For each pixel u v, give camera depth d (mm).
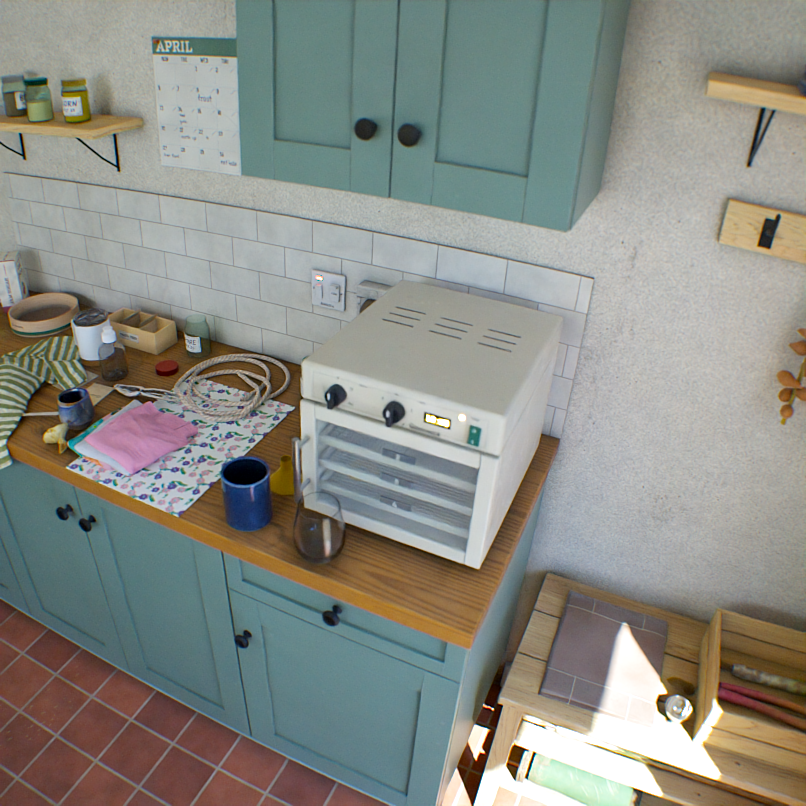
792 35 942
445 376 1058
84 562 1555
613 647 1469
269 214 1521
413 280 1452
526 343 1168
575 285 1306
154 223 1677
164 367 1634
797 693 1343
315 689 1398
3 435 1374
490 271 1368
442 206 1033
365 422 1076
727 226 1117
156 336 1688
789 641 1383
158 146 1562
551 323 1242
